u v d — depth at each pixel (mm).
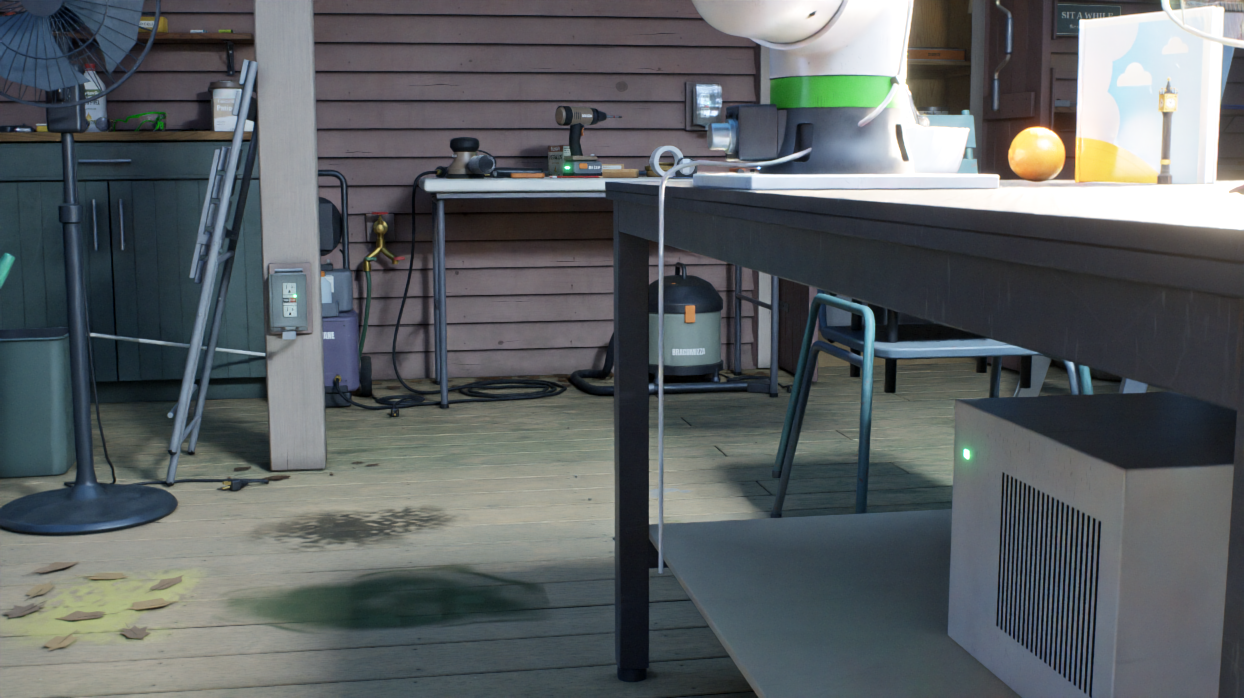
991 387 2934
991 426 1436
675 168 1336
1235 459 517
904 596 1711
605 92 4980
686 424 4094
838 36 1259
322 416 3469
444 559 2695
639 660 2045
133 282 4386
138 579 2555
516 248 5004
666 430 4004
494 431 3995
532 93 4934
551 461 3587
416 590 2495
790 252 1104
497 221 4979
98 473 3449
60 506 2968
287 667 2109
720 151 5081
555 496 3207
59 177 4305
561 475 3428
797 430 2889
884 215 858
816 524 2059
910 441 3827
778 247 1138
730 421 4142
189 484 3330
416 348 4981
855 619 1626
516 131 4951
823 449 3725
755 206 1172
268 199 3371
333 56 4799
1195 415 1422
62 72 2807
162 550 2756
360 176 4868
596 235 5041
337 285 4439
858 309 2529
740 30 1172
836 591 1734
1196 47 1639
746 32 1176
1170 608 1197
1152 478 1176
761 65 5036
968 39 6284
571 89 4958
